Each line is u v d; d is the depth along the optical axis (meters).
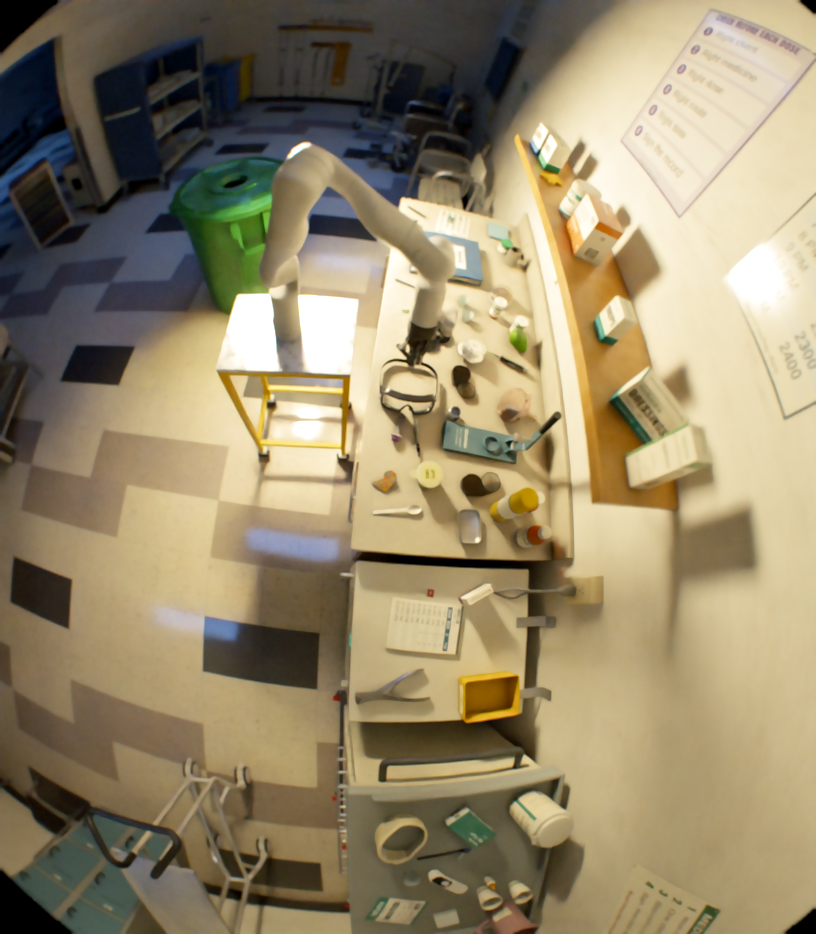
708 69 0.333
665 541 0.656
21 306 1.609
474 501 1.068
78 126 1.094
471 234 1.479
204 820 0.914
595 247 0.768
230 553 1.642
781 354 0.402
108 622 1.326
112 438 1.626
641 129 0.659
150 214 2.175
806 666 0.278
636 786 0.502
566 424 1.119
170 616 1.451
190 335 1.939
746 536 0.460
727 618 0.460
